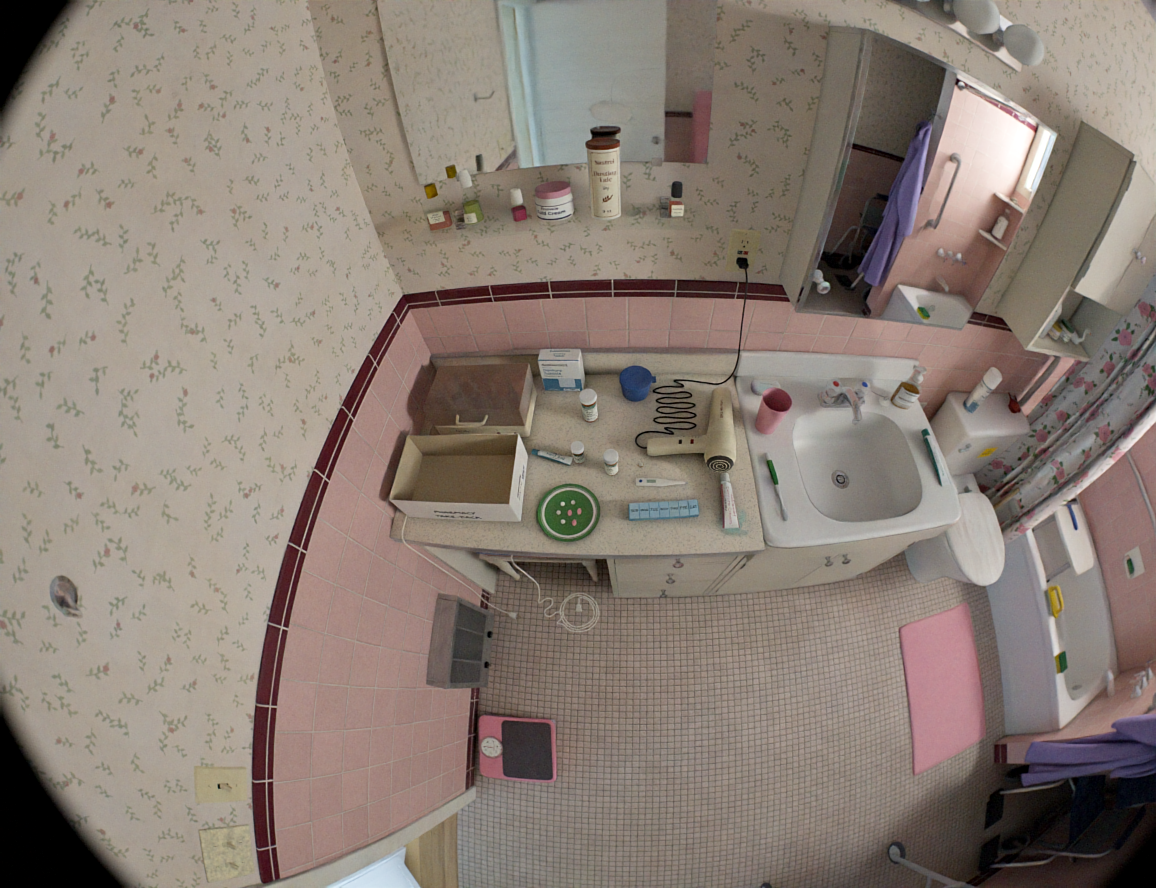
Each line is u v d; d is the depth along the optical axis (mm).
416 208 725
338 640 579
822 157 561
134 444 221
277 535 483
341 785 416
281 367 514
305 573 531
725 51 471
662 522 856
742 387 1089
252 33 220
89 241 113
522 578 1549
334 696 513
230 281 376
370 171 635
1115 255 367
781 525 837
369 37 397
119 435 197
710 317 974
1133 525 675
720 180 686
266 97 324
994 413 1066
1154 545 495
